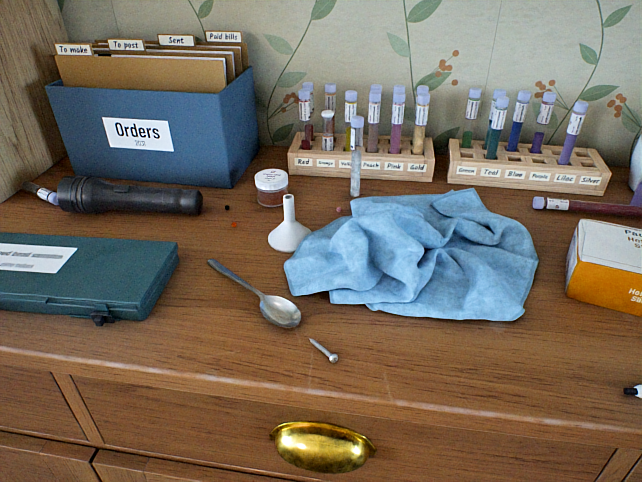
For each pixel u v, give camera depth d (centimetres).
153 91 55.0
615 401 33.9
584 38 57.1
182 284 45.5
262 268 47.3
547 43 58.2
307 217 55.0
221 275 46.5
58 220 55.3
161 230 53.2
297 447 42.1
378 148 63.0
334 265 44.6
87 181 54.0
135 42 58.1
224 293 44.3
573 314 41.3
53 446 52.6
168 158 59.9
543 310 41.8
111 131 59.2
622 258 40.6
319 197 58.8
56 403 48.5
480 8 57.2
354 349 38.5
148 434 49.0
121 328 40.7
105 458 51.4
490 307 39.8
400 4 58.4
